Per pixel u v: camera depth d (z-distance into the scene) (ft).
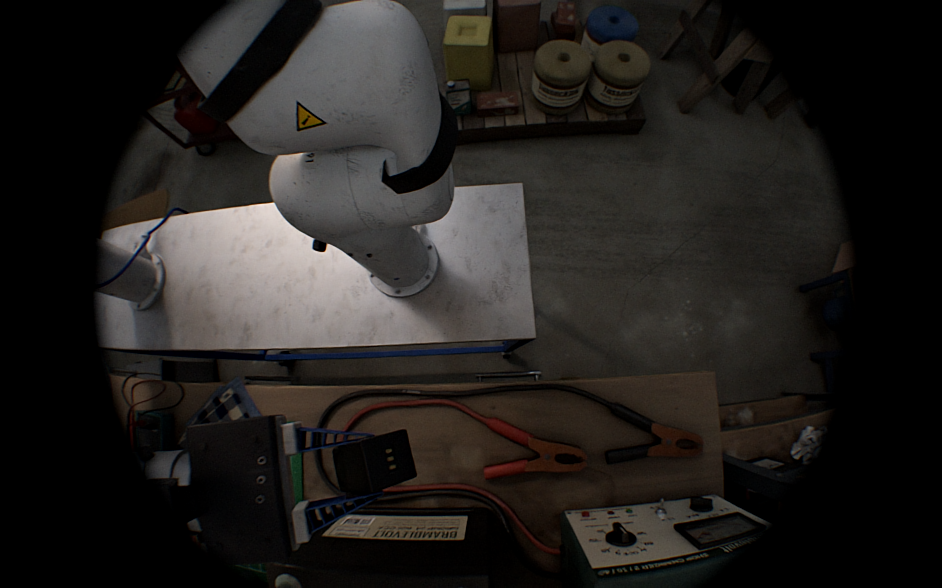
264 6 0.494
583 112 5.106
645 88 5.642
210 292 1.935
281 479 0.835
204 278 1.959
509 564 1.575
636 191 5.181
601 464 1.670
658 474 1.640
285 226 2.008
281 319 1.873
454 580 1.028
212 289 1.939
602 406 1.737
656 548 1.136
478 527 1.417
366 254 1.283
